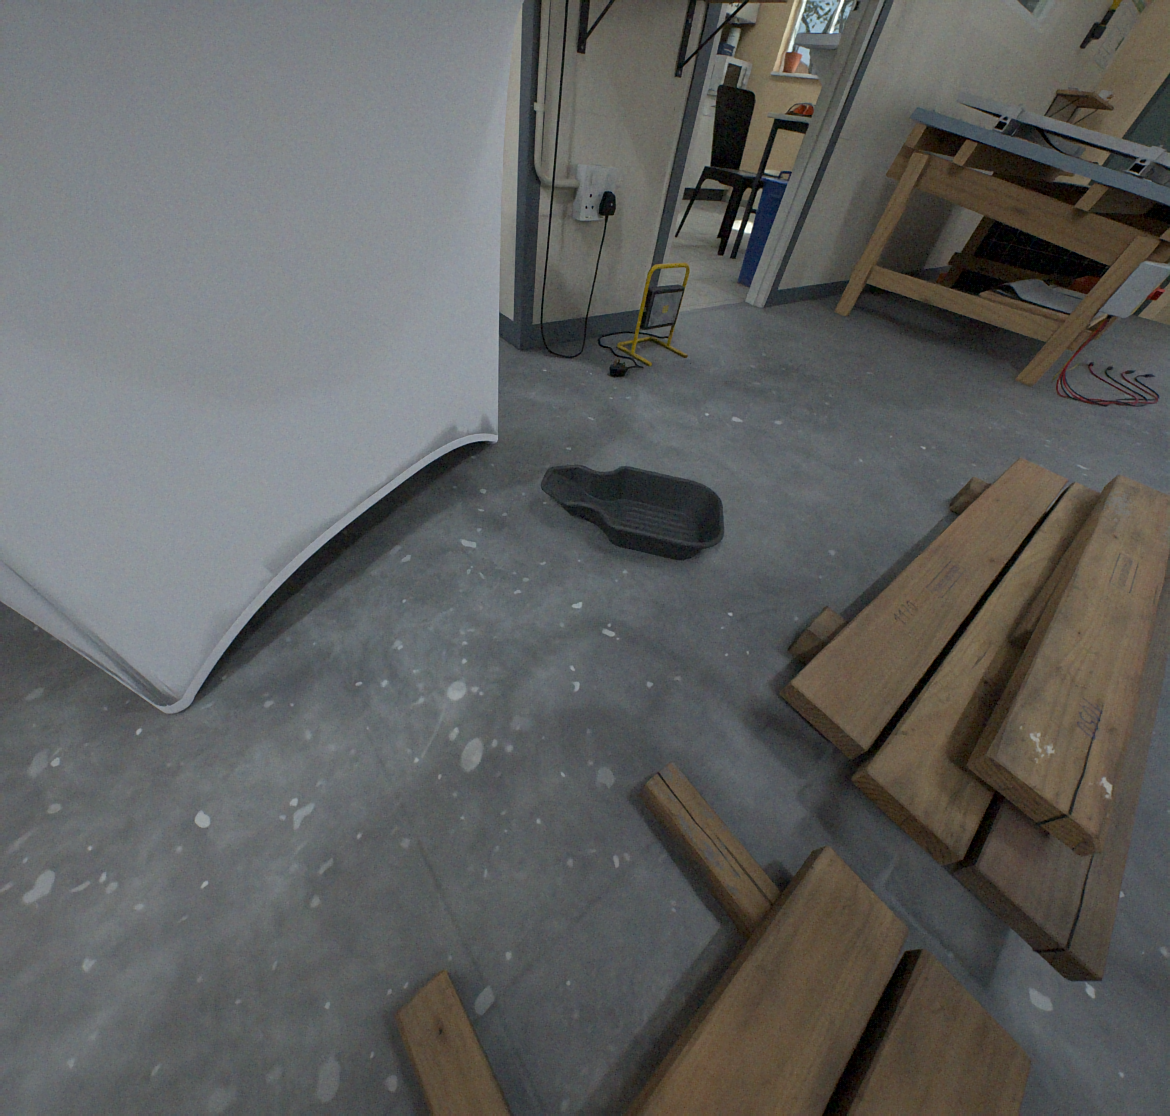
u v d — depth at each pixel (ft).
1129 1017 1.622
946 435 4.951
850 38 5.582
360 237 1.801
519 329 5.036
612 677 2.342
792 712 2.324
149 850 1.621
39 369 1.162
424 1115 1.281
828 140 6.210
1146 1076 1.518
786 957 1.401
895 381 5.956
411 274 2.164
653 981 1.537
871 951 1.437
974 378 6.432
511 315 5.091
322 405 2.006
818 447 4.396
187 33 1.028
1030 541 3.042
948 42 6.492
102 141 1.052
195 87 1.111
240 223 1.392
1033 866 1.594
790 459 4.165
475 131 2.135
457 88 1.825
